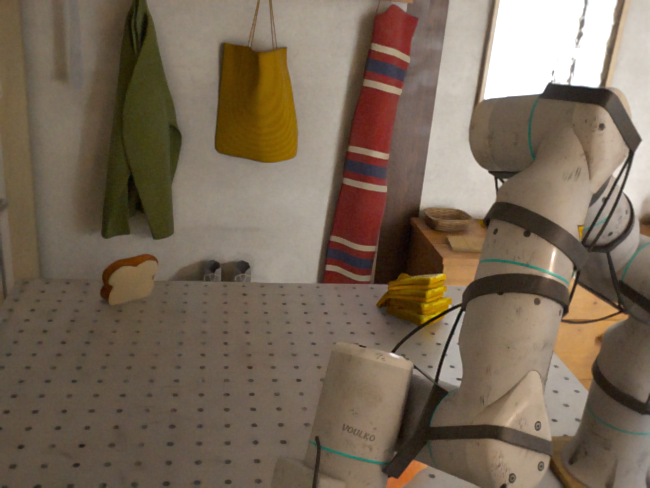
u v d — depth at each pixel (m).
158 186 2.318
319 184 2.529
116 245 2.498
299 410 1.336
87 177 2.389
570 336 2.484
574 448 1.213
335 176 2.527
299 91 2.389
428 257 2.451
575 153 0.782
